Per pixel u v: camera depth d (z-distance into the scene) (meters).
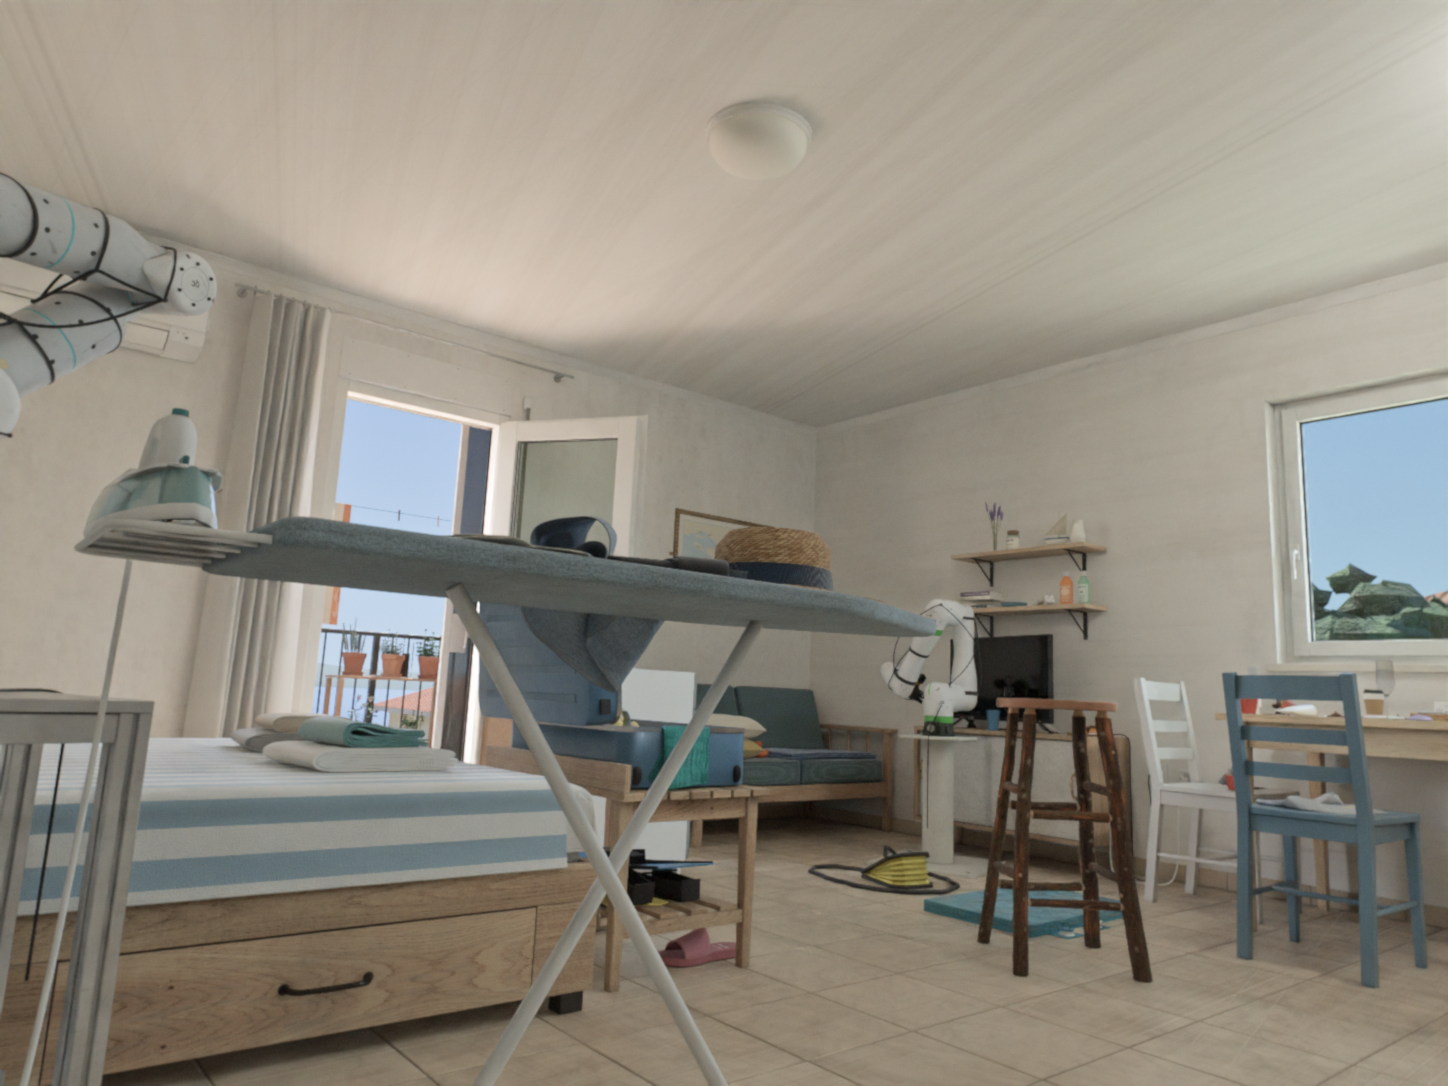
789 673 6.212
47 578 3.769
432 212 3.779
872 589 6.002
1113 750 2.836
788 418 6.343
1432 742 3.049
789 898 3.594
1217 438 4.475
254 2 2.645
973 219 3.651
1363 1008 2.521
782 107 3.005
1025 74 2.805
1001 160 3.250
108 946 1.205
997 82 2.846
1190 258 3.887
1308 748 3.317
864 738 5.884
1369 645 3.955
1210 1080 1.974
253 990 1.803
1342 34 2.586
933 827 4.475
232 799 1.815
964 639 4.746
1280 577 4.254
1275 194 3.387
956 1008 2.372
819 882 3.936
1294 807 3.024
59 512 3.815
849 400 5.908
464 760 4.860
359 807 1.963
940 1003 2.406
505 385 5.116
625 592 1.162
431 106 3.086
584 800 2.316
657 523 5.664
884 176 3.380
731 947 2.745
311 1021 1.861
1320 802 3.083
